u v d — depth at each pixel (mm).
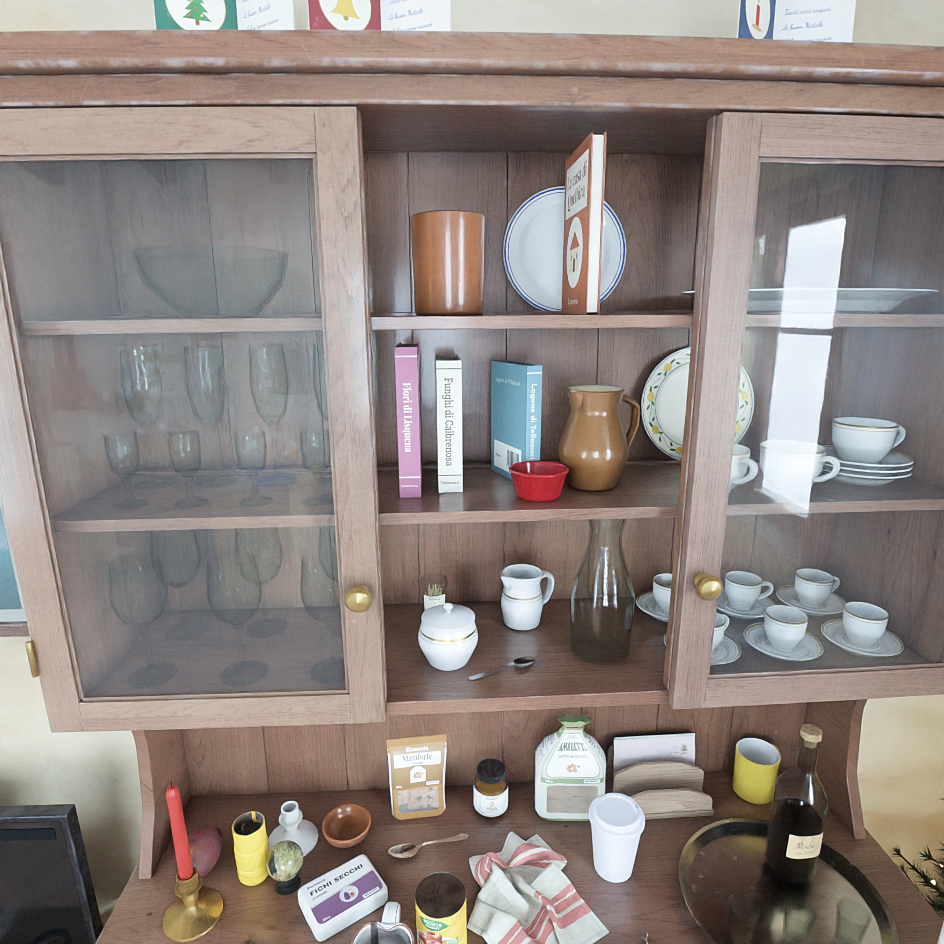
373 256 974
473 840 1099
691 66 627
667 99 649
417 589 1120
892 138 674
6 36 585
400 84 632
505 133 848
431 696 849
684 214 984
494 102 641
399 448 841
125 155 640
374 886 977
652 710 1212
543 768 1113
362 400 714
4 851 990
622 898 983
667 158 961
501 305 1003
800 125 665
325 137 643
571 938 918
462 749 1210
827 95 656
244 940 919
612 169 961
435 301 802
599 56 619
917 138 675
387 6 739
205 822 1140
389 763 1124
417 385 821
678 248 996
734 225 688
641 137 869
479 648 971
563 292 896
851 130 669
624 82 643
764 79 649
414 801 1145
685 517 788
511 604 1011
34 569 742
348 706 813
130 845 1240
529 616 1010
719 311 711
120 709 796
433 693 856
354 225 666
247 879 1000
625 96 646
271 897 989
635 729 1221
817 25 759
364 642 791
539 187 962
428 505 824
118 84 617
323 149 646
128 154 640
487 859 998
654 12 919
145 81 618
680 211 982
